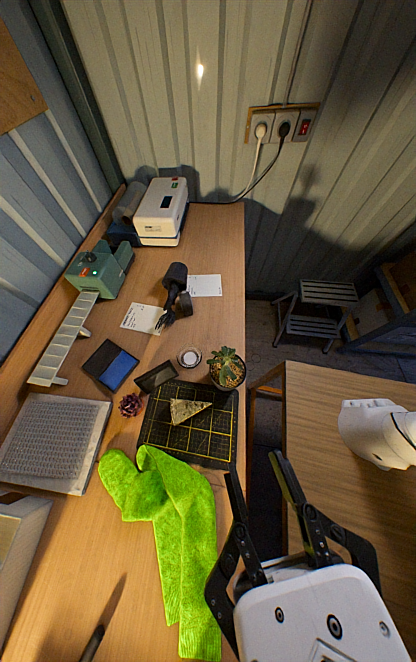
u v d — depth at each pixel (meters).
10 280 0.510
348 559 0.424
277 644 0.107
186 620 0.287
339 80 0.594
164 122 0.724
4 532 0.361
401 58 0.537
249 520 0.959
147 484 0.364
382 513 0.457
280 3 0.490
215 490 0.374
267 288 1.540
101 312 0.622
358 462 0.509
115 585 0.320
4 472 0.405
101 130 0.751
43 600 0.318
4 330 0.506
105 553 0.340
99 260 0.572
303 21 0.498
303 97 0.624
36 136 0.547
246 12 0.513
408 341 1.199
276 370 0.745
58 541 0.353
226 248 0.739
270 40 0.539
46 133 0.591
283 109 0.642
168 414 0.447
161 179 0.797
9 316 0.525
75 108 0.688
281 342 1.438
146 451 0.405
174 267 0.588
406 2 0.468
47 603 0.316
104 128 0.767
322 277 1.347
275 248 1.196
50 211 0.627
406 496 0.469
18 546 0.313
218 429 0.424
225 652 0.280
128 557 0.336
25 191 0.530
